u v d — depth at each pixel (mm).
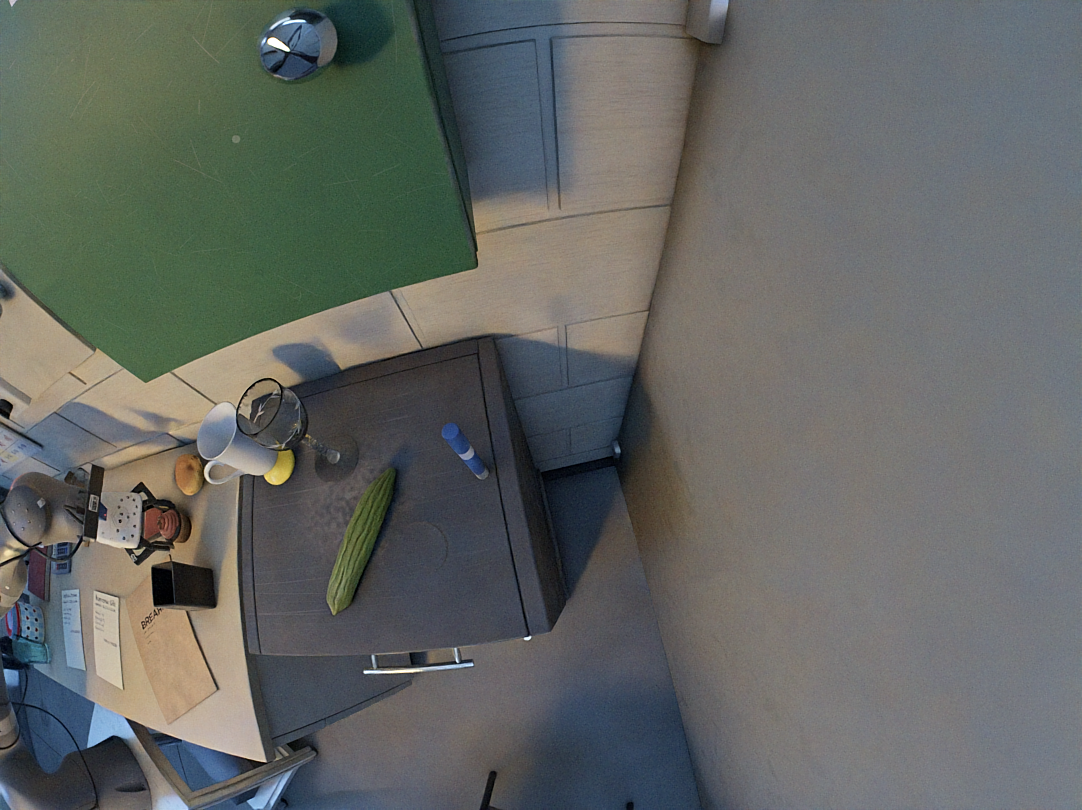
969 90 66
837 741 223
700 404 474
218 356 433
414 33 113
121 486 550
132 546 399
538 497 866
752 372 337
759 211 259
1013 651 83
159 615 433
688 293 432
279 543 432
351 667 721
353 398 520
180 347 224
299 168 153
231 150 127
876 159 138
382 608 399
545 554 619
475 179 337
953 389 133
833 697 240
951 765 95
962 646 119
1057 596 65
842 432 229
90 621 402
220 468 565
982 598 111
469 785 862
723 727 536
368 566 421
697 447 512
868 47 102
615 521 1230
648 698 981
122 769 273
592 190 377
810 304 235
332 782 829
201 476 534
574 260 468
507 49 227
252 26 80
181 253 162
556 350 639
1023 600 85
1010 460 101
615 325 612
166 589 406
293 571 416
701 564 573
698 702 685
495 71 243
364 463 477
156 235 142
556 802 833
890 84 104
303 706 510
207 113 104
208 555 495
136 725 400
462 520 443
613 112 297
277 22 72
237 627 445
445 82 215
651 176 370
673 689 988
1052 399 76
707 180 315
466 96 258
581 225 419
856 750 194
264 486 466
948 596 136
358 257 219
